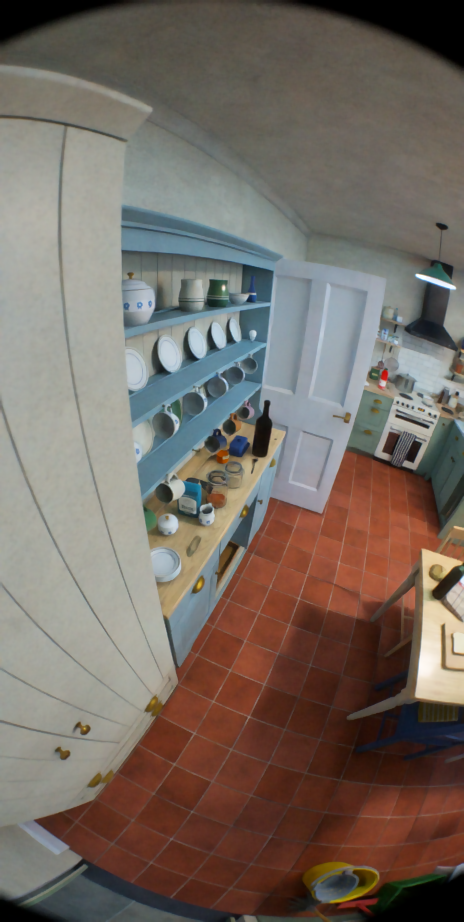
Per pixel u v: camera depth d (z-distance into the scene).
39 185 0.143
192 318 0.895
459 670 0.739
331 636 1.664
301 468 2.463
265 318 1.620
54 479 0.307
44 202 0.159
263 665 1.529
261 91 0.329
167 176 0.717
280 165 0.946
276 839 0.593
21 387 0.232
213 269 1.228
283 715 1.259
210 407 1.540
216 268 1.247
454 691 0.670
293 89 0.289
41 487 0.292
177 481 1.107
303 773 0.943
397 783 0.737
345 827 0.576
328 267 1.506
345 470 3.177
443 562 1.224
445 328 2.502
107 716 0.624
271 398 2.234
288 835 0.607
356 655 1.531
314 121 0.459
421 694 0.708
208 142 0.727
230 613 1.829
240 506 1.415
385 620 1.715
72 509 0.348
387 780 0.779
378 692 1.293
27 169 0.122
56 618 0.362
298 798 0.812
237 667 1.521
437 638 0.891
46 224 0.175
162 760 1.030
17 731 0.293
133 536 0.509
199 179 0.858
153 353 1.080
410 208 1.010
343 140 0.543
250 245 0.992
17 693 0.296
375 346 3.111
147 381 1.067
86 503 0.370
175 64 0.199
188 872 0.404
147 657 0.774
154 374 1.134
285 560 2.193
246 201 1.254
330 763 0.969
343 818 0.636
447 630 0.892
